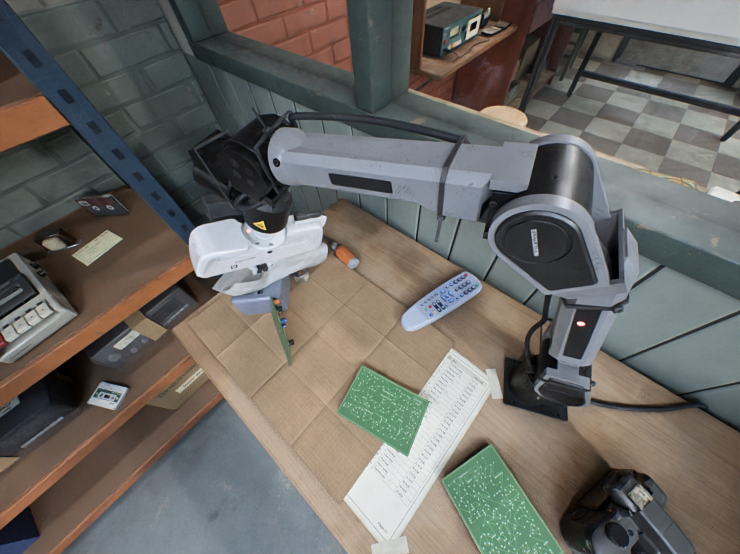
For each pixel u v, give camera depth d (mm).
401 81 535
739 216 350
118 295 673
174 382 1046
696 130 2297
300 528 1025
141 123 893
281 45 1092
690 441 428
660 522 313
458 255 646
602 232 234
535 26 1739
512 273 570
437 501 401
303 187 952
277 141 255
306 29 1132
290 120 281
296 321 562
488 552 360
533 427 447
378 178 223
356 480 415
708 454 418
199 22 763
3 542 846
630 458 419
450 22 1339
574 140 195
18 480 748
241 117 911
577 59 3133
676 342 434
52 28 672
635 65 2990
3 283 635
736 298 343
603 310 229
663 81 2778
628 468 413
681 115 2428
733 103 2504
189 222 681
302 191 984
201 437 1202
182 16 731
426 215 627
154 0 774
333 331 547
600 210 222
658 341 453
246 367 515
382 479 418
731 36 1130
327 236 691
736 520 376
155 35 812
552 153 191
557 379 327
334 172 239
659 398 462
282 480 1107
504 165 189
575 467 416
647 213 359
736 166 2031
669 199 371
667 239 343
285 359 520
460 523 387
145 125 904
